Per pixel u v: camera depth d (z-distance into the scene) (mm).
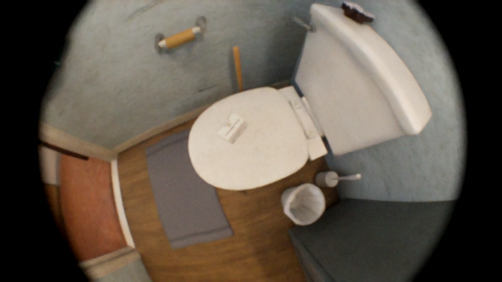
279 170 456
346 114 356
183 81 644
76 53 174
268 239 748
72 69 201
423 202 212
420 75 176
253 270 677
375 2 183
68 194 718
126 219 744
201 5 328
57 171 738
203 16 373
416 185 255
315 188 594
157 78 544
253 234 760
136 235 711
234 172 453
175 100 746
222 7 364
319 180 795
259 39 568
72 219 619
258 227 774
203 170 457
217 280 644
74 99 301
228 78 763
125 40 295
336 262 270
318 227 557
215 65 636
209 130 496
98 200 764
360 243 288
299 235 563
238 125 463
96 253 558
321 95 447
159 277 608
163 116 826
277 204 817
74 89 269
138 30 295
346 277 191
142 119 744
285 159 465
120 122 650
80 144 500
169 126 944
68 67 178
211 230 757
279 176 454
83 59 218
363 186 565
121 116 615
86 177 821
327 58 335
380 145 418
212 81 736
